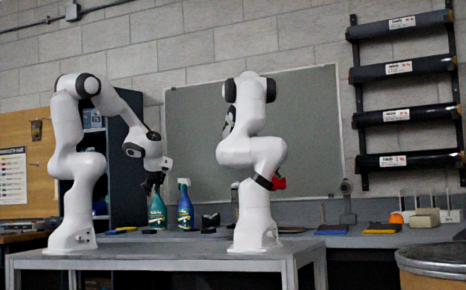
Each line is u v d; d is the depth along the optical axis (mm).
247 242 1897
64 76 2323
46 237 3350
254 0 3213
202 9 3377
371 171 2756
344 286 2893
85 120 3510
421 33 2767
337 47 2968
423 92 2750
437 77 2723
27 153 3995
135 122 2591
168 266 1930
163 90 3471
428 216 2296
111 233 2843
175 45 3458
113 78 3679
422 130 2745
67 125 2255
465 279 1319
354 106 2910
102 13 3748
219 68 3303
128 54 3629
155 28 3536
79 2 3851
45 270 3890
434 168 2625
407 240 2021
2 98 4173
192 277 3327
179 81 3432
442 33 2721
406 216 2611
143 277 3408
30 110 4000
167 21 3495
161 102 3489
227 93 2220
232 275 3202
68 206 2287
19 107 4083
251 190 1984
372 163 2729
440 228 2274
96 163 2276
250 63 3207
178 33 3452
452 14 2648
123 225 3289
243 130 2037
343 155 2914
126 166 3358
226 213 3238
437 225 2366
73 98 2292
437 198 2698
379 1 2873
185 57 3419
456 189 2660
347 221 2646
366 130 2875
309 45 3043
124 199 3317
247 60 3217
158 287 3353
